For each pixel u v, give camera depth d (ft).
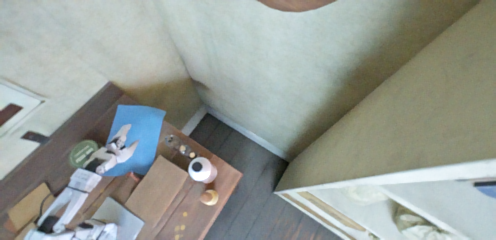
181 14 2.466
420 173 0.690
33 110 2.074
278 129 3.804
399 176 0.787
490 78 0.618
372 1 1.169
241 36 2.147
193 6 2.195
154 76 3.334
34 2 1.697
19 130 2.076
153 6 2.648
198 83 4.314
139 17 2.556
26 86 1.936
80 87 2.368
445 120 0.694
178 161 2.454
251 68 2.568
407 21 1.152
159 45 3.082
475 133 0.560
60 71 2.108
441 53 0.976
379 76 1.556
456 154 0.578
